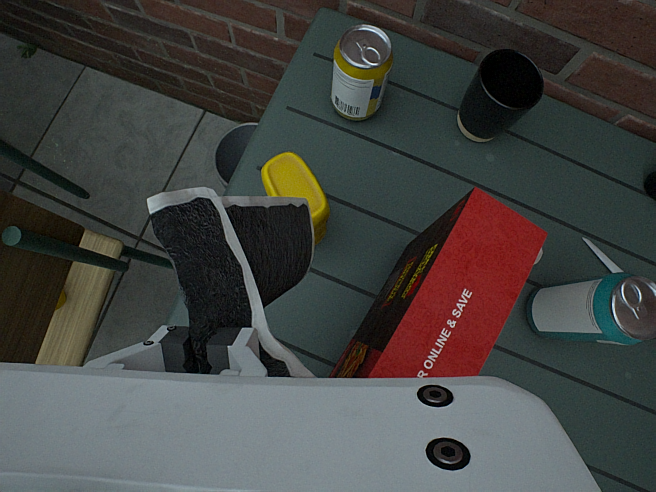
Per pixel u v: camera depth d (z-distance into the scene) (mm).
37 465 68
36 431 77
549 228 483
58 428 78
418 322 249
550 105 518
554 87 543
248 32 722
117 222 1096
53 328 598
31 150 1136
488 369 448
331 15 539
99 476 66
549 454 67
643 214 489
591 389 444
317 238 411
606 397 442
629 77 472
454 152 500
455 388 90
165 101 1170
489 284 254
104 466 68
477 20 494
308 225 293
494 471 65
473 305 252
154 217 140
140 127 1153
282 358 161
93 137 1146
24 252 366
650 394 444
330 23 536
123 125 1154
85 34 988
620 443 432
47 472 67
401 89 517
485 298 253
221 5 677
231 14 692
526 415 78
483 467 66
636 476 425
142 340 1033
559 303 385
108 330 1036
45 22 1013
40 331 434
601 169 500
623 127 551
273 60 787
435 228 334
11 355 391
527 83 430
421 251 336
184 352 135
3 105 1164
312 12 606
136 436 76
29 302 397
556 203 490
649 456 430
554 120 513
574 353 452
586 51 467
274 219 239
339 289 464
